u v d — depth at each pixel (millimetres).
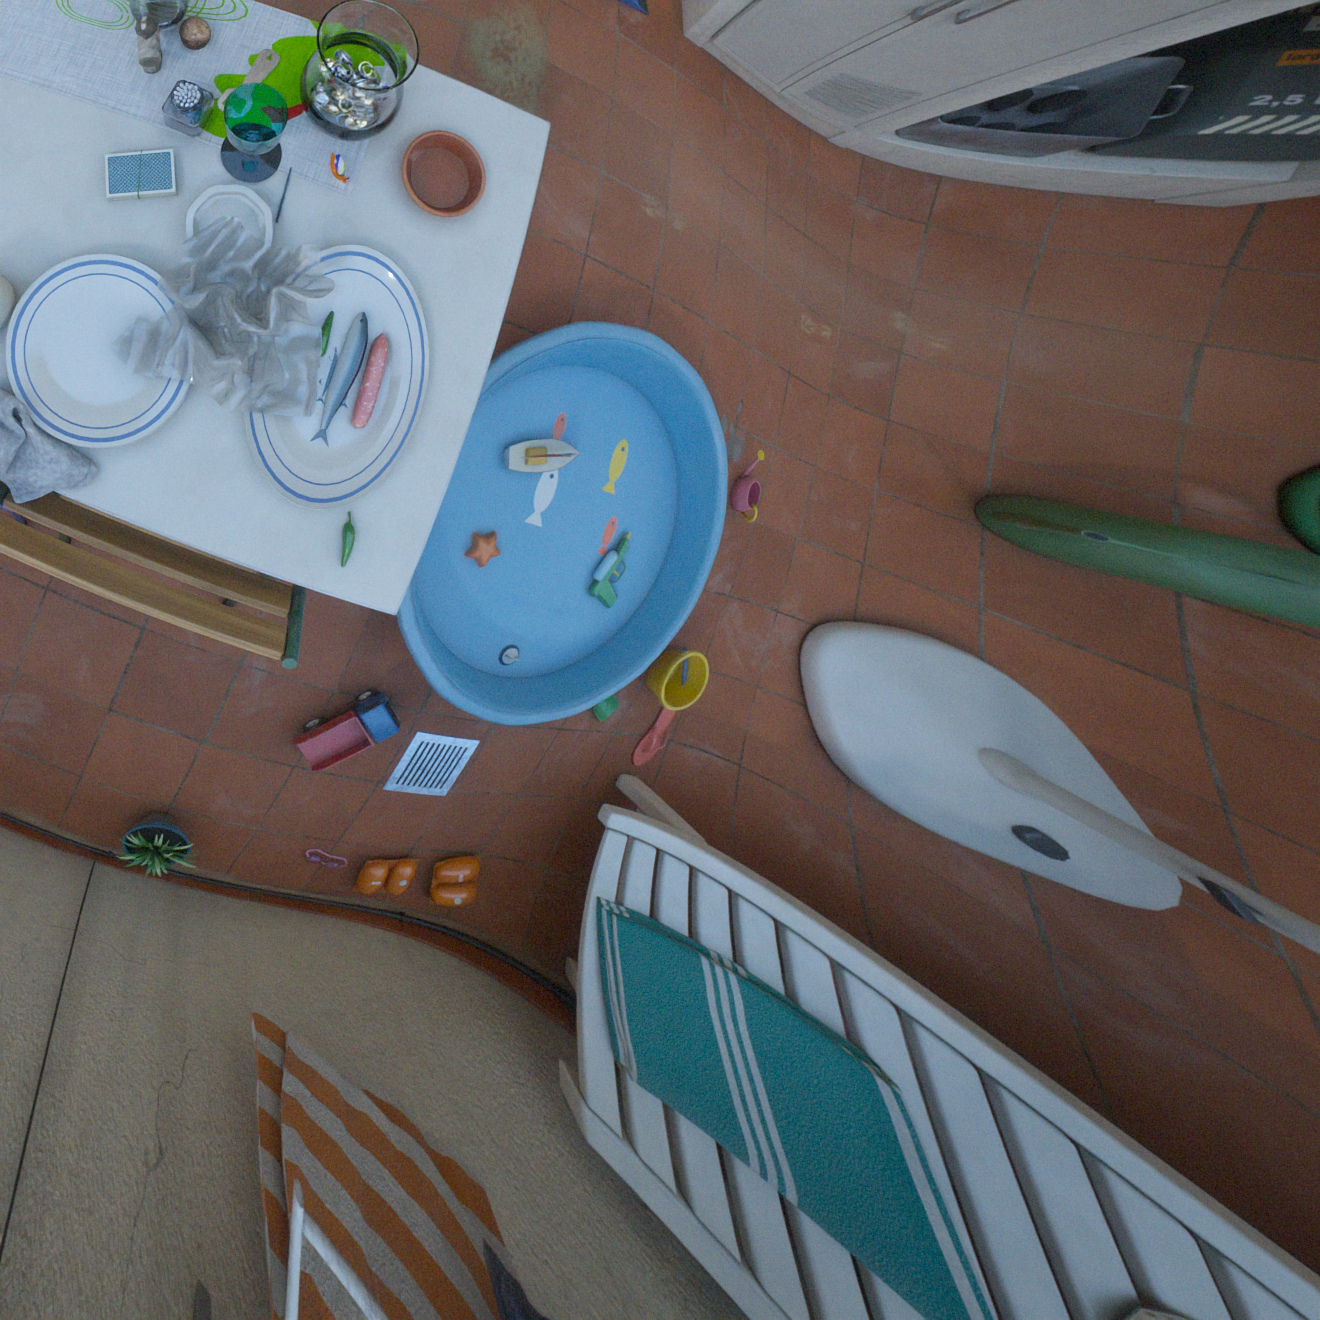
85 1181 886
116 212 1077
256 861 1574
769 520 1659
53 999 1012
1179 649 1603
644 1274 1182
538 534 1689
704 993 1216
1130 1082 1492
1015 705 1506
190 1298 875
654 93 1863
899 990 1243
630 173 1828
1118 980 1511
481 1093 1208
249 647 915
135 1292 858
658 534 1670
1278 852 1551
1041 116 1735
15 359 1015
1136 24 1353
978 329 1728
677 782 1548
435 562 1689
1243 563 1454
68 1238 857
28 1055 942
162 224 1073
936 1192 1188
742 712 1572
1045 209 1783
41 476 1008
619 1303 1133
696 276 1781
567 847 1531
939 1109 1230
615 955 1223
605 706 1602
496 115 1087
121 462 1027
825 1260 1202
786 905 1255
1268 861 1549
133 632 1694
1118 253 1758
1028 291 1744
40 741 1651
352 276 1037
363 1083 1026
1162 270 1749
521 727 1615
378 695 1598
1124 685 1588
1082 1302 1212
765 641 1601
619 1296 1139
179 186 1080
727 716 1572
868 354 1722
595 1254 1153
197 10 1119
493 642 1651
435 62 1881
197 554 1063
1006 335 1724
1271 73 1638
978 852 1532
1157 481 1661
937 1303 1183
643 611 1604
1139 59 1673
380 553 1000
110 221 1075
